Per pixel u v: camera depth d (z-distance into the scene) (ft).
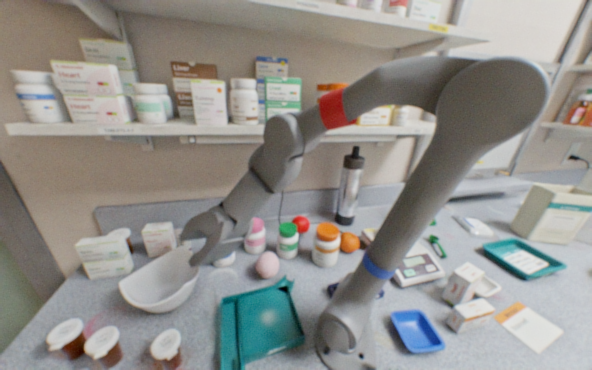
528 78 0.475
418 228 0.780
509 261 2.045
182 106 1.696
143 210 2.112
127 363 1.175
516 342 1.383
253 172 1.204
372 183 2.884
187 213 2.251
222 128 1.466
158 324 1.374
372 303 1.164
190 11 1.450
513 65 0.483
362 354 1.207
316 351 1.276
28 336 1.273
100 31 1.569
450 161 0.624
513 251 2.183
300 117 0.938
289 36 1.917
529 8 2.471
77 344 1.247
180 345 1.269
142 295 1.432
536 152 3.611
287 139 0.940
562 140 3.677
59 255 2.132
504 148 3.240
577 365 1.277
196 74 1.637
